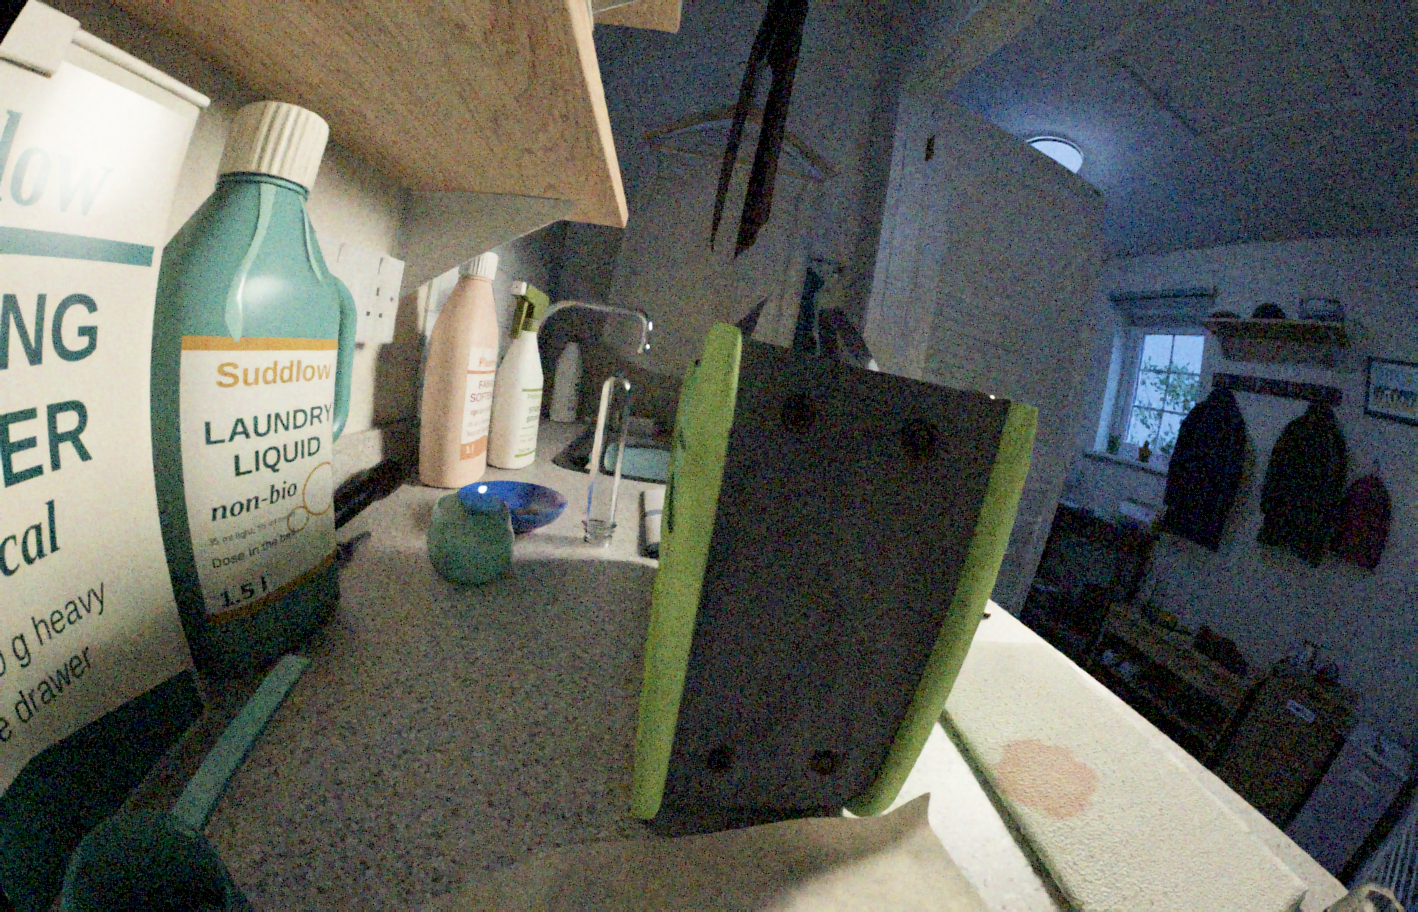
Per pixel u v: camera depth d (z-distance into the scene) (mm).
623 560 394
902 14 942
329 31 115
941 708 131
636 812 133
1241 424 1287
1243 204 1008
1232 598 1279
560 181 363
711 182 994
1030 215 1073
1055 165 1036
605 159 310
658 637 121
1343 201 540
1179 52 592
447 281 532
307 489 179
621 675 240
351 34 124
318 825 93
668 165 978
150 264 68
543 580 327
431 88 194
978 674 273
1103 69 835
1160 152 1066
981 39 674
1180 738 1264
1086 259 1132
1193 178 1082
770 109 754
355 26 119
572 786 157
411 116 226
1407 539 461
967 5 629
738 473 121
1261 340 1215
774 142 624
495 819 130
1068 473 2451
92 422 55
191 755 82
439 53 160
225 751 71
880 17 1018
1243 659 1032
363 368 395
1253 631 1129
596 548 406
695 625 126
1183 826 118
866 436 135
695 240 1018
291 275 142
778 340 1078
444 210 401
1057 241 1104
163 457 99
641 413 1243
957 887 122
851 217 1203
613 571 369
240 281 114
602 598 321
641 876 122
